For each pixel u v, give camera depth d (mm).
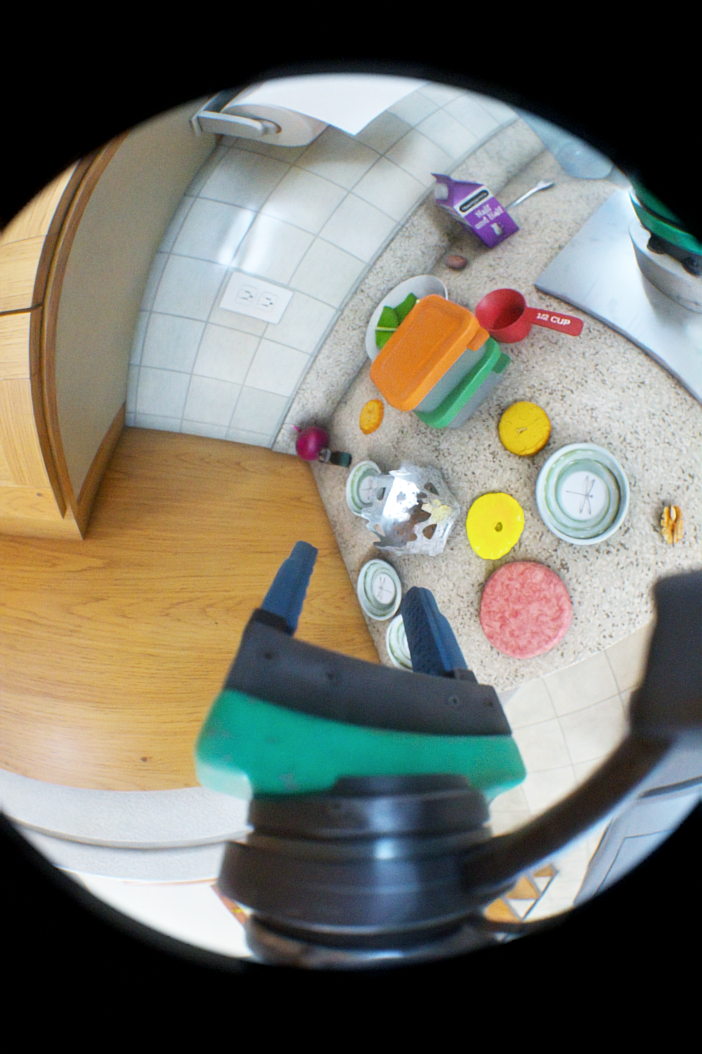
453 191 144
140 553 307
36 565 190
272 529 470
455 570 313
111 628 227
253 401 501
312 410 557
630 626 136
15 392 78
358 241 281
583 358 172
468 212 172
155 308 268
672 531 108
